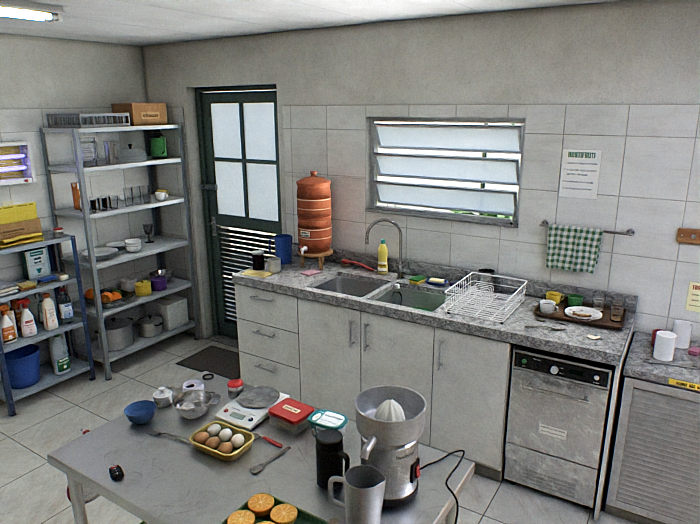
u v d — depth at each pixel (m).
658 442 2.460
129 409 1.962
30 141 3.737
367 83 3.390
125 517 2.676
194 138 4.361
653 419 2.449
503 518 2.661
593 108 2.743
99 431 1.890
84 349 4.190
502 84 2.961
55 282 3.724
